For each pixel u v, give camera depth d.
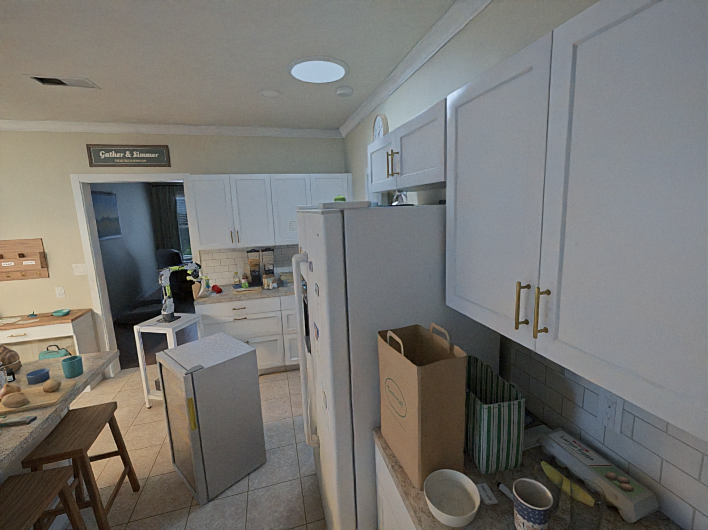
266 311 3.297
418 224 1.188
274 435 2.541
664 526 0.833
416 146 1.394
